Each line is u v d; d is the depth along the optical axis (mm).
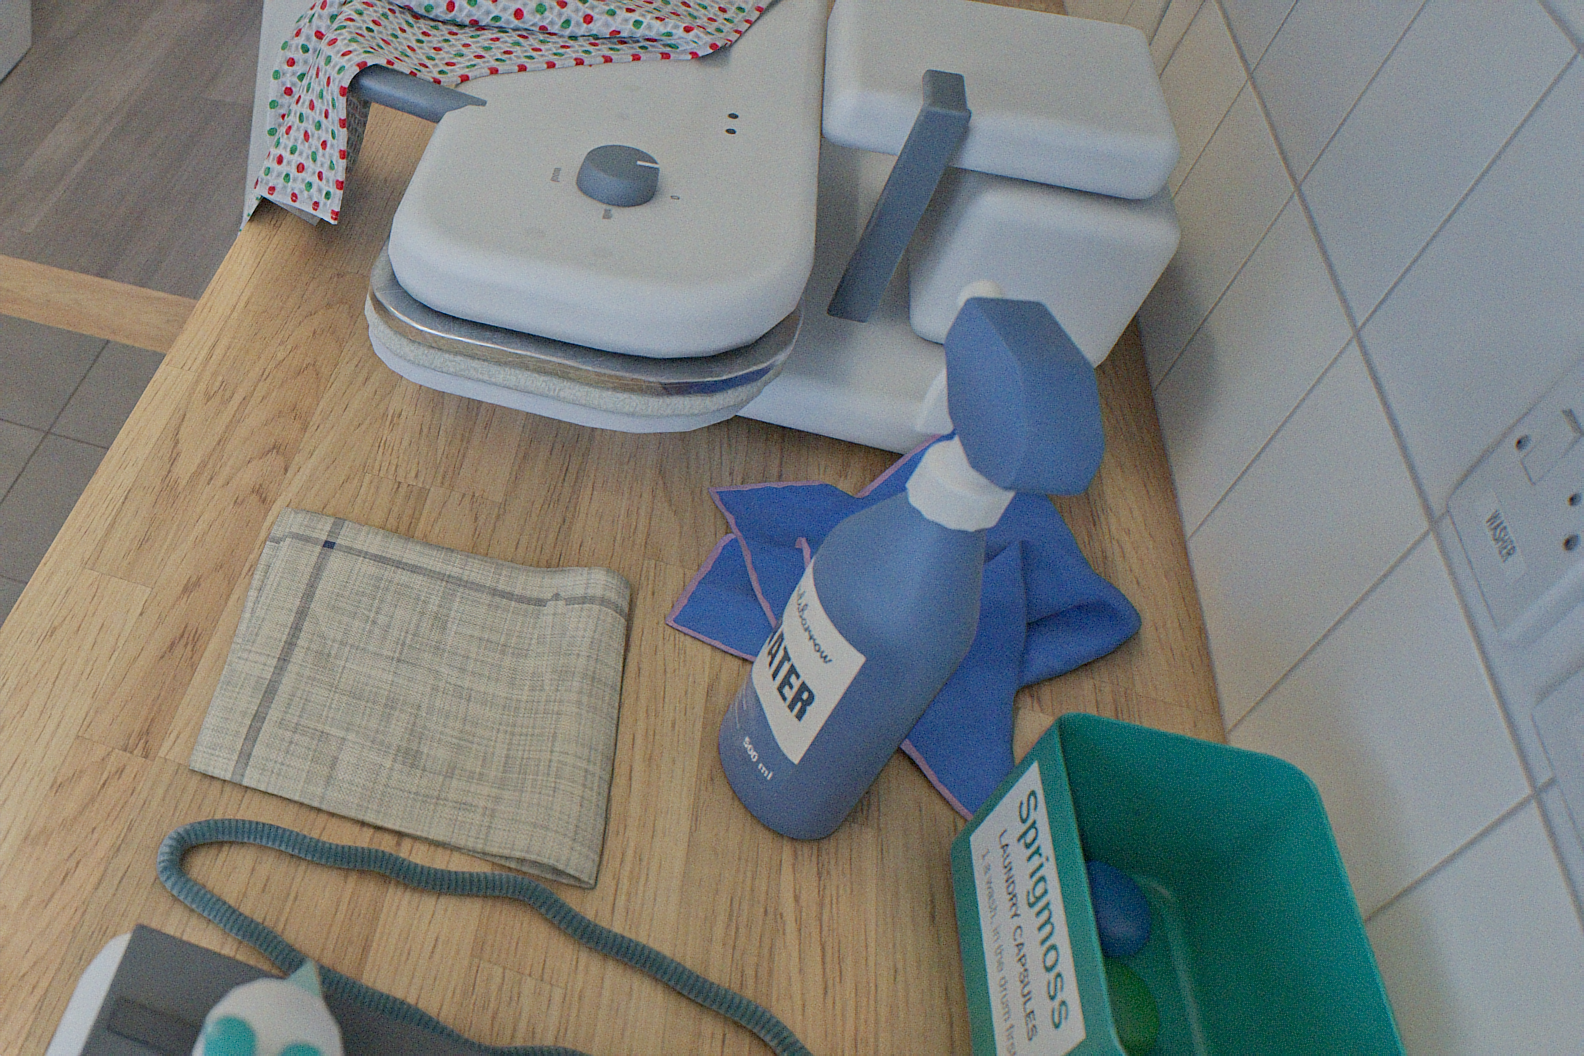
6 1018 582
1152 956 582
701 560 762
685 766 664
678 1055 562
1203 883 581
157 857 628
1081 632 701
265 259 985
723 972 587
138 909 617
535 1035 570
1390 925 516
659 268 679
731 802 649
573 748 657
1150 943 586
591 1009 577
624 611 722
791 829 626
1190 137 905
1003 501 507
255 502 805
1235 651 679
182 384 885
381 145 1096
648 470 816
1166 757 557
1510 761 480
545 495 803
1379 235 656
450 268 703
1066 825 524
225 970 457
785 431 838
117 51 3227
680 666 709
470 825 634
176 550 778
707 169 746
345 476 819
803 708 589
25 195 2778
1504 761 483
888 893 611
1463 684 515
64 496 2141
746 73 824
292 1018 303
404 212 730
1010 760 649
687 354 690
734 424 844
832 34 840
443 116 808
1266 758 540
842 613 556
